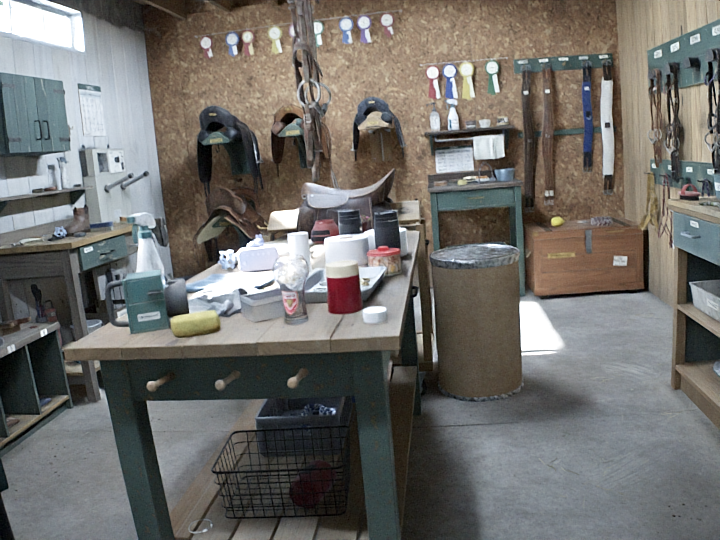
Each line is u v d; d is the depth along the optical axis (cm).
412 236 250.7
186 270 529.6
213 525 154.3
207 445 253.2
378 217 190.5
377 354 126.9
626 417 243.7
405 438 196.4
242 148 502.2
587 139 470.1
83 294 390.2
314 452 188.5
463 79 472.6
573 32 460.0
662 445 217.3
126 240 354.7
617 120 468.8
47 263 298.7
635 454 213.7
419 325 404.6
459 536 178.5
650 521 173.3
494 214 492.9
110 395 135.7
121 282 136.2
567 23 459.2
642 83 411.8
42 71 353.9
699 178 325.2
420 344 311.1
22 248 296.4
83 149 397.8
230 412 286.7
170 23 491.1
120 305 437.5
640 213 440.9
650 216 408.1
